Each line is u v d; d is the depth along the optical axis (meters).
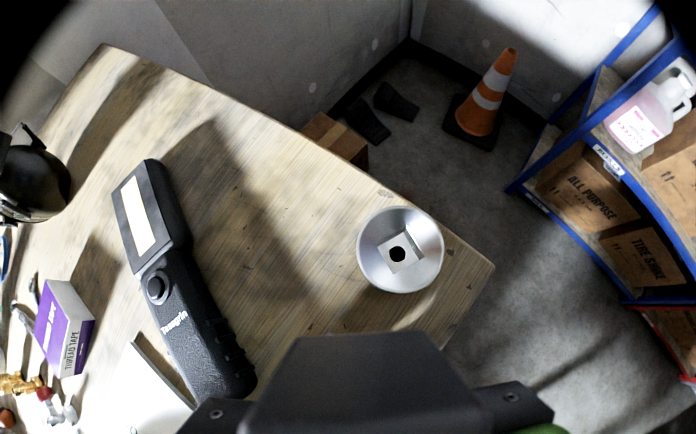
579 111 0.812
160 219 0.148
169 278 0.140
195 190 0.177
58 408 0.168
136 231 0.148
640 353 0.958
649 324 0.898
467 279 0.162
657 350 0.949
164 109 0.188
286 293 0.166
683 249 0.492
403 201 0.168
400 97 1.092
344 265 0.166
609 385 0.958
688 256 0.486
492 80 0.786
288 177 0.173
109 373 0.168
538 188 0.925
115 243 0.178
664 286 0.820
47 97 0.197
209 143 0.180
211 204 0.175
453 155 1.097
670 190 0.447
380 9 0.754
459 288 0.162
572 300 1.013
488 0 0.644
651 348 0.954
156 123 0.187
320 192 0.171
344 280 0.165
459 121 1.080
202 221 0.174
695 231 0.440
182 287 0.141
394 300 0.163
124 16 0.221
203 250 0.172
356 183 0.171
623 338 0.976
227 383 0.134
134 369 0.161
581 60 0.613
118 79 0.201
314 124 0.906
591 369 0.976
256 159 0.176
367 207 0.169
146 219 0.148
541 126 1.038
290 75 0.706
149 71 0.197
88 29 0.184
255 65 0.570
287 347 0.163
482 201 1.072
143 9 0.240
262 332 0.165
